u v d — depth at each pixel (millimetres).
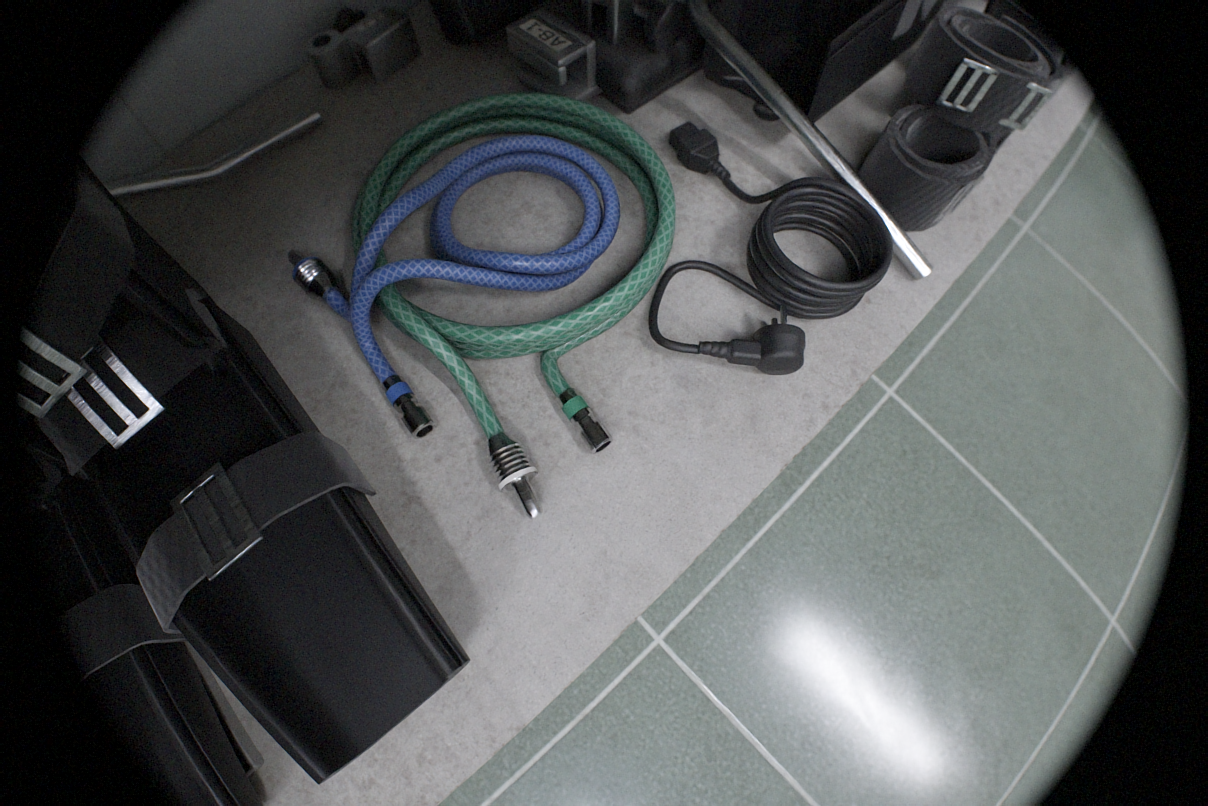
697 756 471
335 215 410
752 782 462
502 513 330
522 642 305
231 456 315
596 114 401
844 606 518
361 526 265
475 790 458
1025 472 566
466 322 377
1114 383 608
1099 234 695
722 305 383
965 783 455
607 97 449
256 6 433
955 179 358
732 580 527
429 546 323
